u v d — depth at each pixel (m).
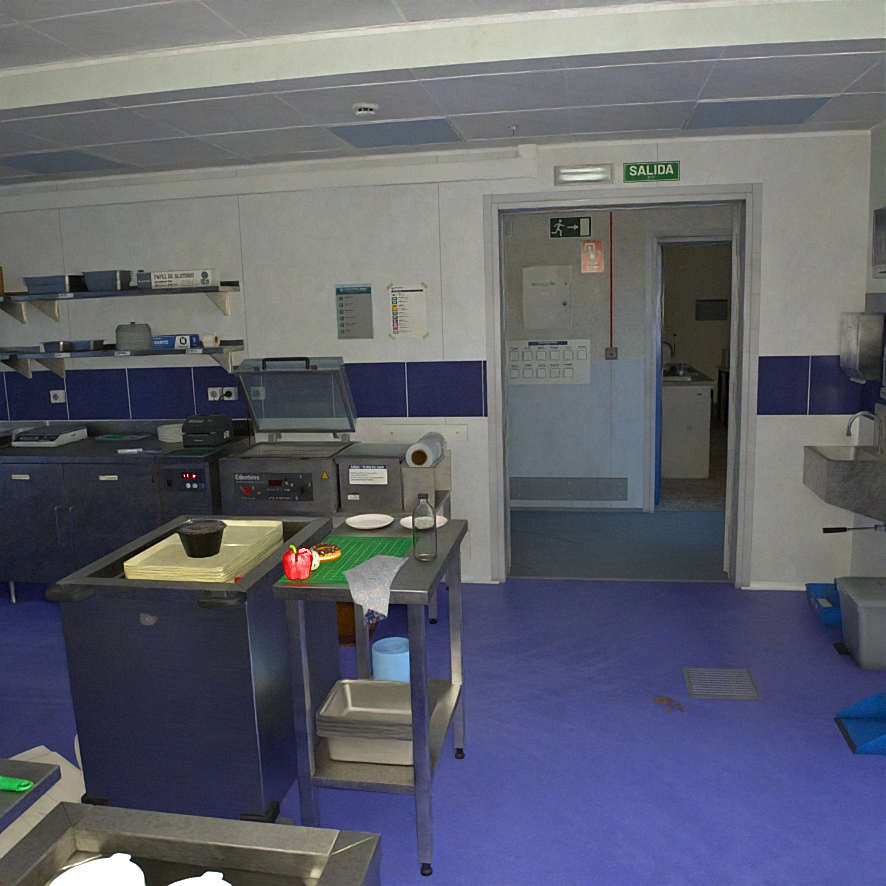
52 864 1.145
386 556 2.478
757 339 4.419
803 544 4.575
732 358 4.703
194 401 5.057
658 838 2.501
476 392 4.744
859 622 3.531
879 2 2.608
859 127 4.071
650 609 4.399
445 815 2.662
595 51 2.791
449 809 2.694
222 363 4.861
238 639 2.260
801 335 4.382
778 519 4.575
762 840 2.465
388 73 2.969
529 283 6.097
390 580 2.239
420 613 2.222
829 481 3.803
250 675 2.274
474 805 2.711
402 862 2.434
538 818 2.629
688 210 5.953
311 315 4.831
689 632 4.074
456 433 4.790
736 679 3.540
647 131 4.128
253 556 2.623
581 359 6.261
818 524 4.541
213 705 2.313
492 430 4.760
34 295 4.792
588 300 6.191
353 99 3.329
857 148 4.168
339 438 4.936
